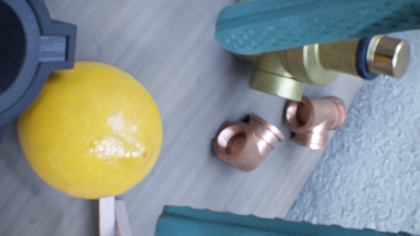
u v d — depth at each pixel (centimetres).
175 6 28.6
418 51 49.1
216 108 33.5
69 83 19.5
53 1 23.1
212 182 35.3
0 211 24.1
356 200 43.7
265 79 30.4
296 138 39.6
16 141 23.8
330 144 48.3
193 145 32.9
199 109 32.4
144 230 31.8
